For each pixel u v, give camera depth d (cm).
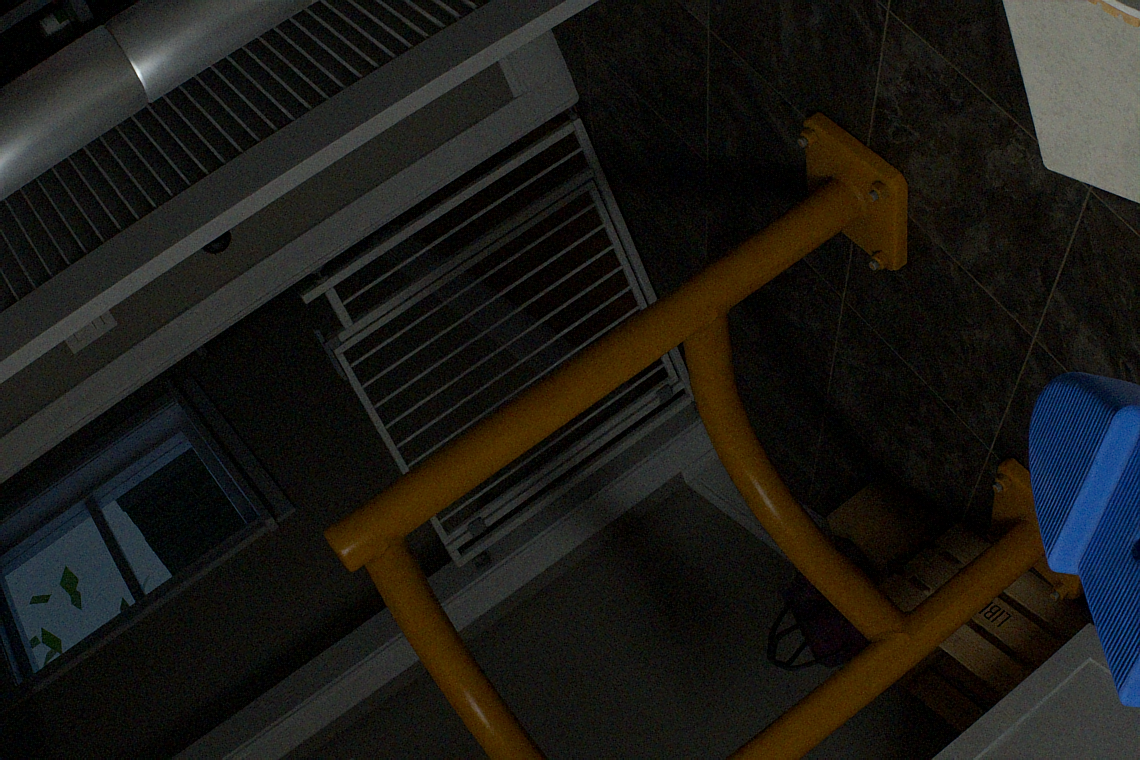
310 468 478.5
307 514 459.6
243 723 372.3
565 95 343.7
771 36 253.6
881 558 311.7
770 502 275.0
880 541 314.5
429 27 259.3
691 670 353.4
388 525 230.7
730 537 383.7
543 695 364.6
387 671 378.1
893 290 271.7
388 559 234.8
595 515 393.1
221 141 252.2
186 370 561.6
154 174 249.2
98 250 238.3
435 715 372.6
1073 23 43.8
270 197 240.1
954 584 264.3
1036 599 284.3
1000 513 278.8
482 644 386.6
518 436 236.8
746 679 344.9
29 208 254.9
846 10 228.5
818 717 254.1
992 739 245.3
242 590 441.9
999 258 234.0
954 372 270.0
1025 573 290.0
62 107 36.0
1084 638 253.8
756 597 364.0
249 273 321.0
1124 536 8.2
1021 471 266.2
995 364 255.1
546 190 406.7
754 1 251.1
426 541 428.0
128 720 413.9
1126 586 8.1
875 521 319.1
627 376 243.5
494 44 249.0
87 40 36.5
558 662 371.6
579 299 440.6
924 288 261.2
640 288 389.5
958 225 238.9
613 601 381.3
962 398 273.2
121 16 36.9
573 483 389.6
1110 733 237.5
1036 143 207.0
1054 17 44.4
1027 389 250.5
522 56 334.3
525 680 370.9
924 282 259.9
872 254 263.1
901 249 256.2
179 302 317.2
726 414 268.5
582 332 458.1
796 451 363.2
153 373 318.9
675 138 314.1
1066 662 251.4
